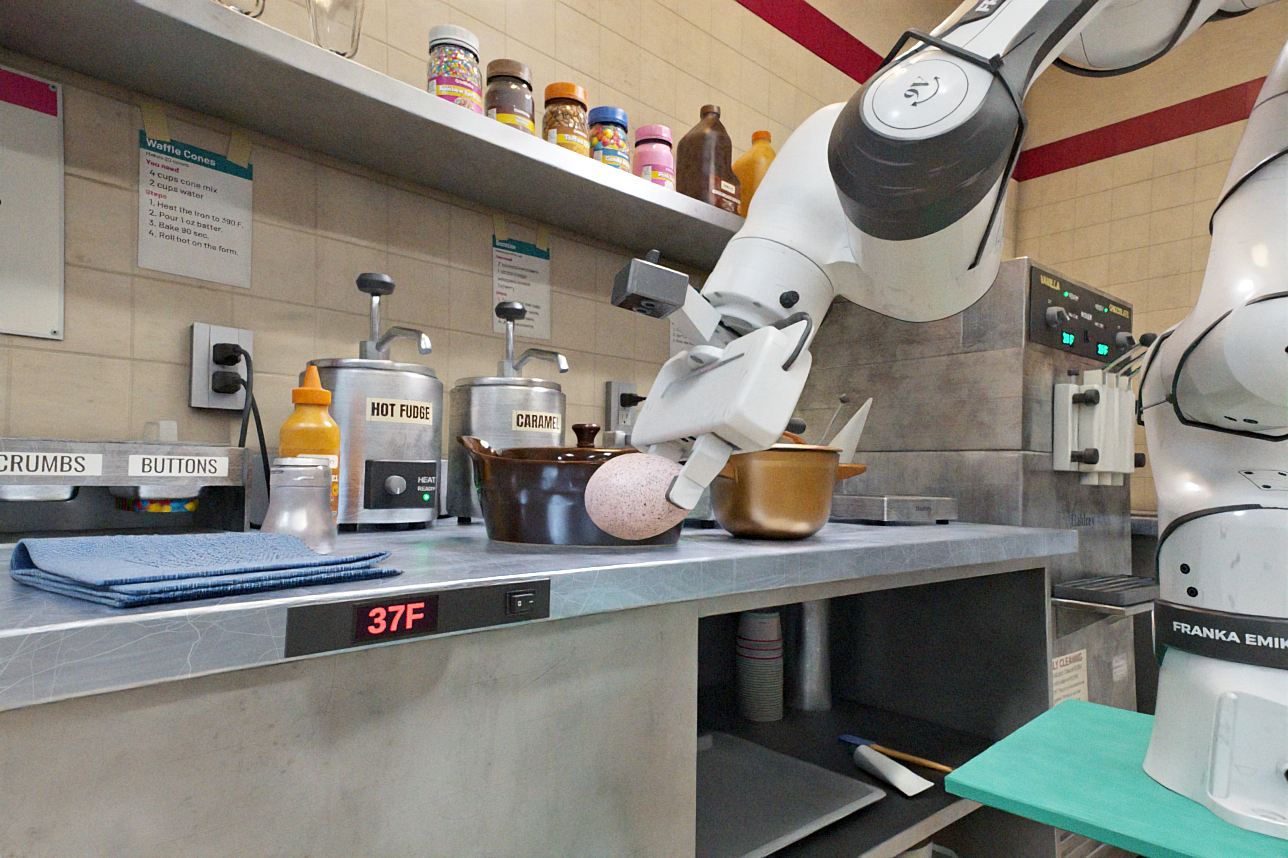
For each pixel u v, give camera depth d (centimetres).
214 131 115.8
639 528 51.8
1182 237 269.5
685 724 79.0
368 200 130.2
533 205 143.8
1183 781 64.2
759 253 54.3
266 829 52.6
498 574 62.7
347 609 53.2
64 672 43.7
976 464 164.8
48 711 45.4
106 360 106.8
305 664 54.0
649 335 173.1
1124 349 197.7
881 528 132.6
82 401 105.2
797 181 55.7
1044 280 165.2
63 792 45.9
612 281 165.8
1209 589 63.9
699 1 185.0
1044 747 73.0
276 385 120.1
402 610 55.7
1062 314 164.5
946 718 159.8
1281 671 61.1
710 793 121.4
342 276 127.0
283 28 122.6
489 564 69.3
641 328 171.4
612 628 72.5
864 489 183.0
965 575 126.1
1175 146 272.7
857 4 230.0
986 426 163.7
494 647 63.9
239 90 106.9
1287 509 62.0
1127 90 283.6
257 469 116.0
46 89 103.8
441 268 138.7
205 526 105.9
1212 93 267.0
